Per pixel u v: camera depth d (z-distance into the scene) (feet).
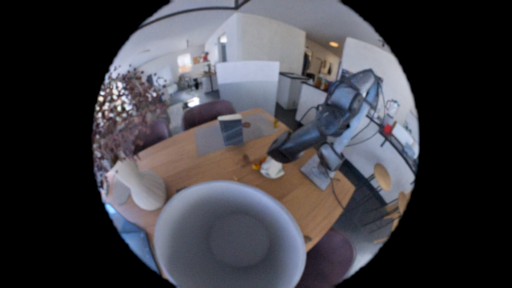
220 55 9.360
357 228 2.057
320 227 0.941
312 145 0.842
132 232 0.433
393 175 1.779
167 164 1.605
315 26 4.442
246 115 2.806
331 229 1.007
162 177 1.395
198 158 1.757
